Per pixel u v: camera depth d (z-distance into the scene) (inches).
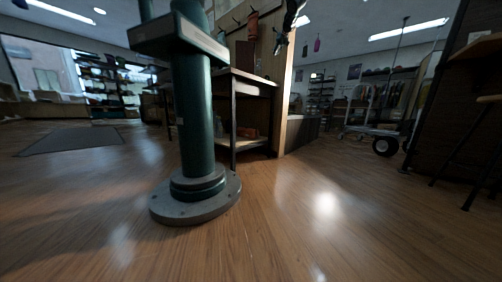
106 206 24.35
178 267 15.58
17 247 16.97
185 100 21.73
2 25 119.95
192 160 24.50
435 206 28.15
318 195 30.20
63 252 16.63
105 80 112.78
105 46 167.04
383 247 18.96
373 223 23.07
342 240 19.75
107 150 53.40
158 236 19.17
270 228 21.24
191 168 24.90
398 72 149.83
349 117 120.35
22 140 61.82
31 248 16.93
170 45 19.06
